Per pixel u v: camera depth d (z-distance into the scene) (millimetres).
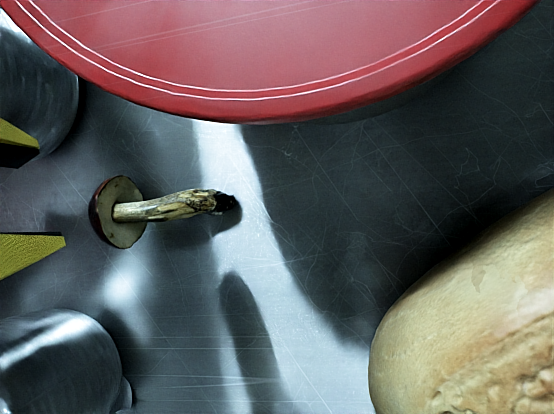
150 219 218
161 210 217
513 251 143
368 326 219
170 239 240
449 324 144
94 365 220
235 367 237
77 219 252
